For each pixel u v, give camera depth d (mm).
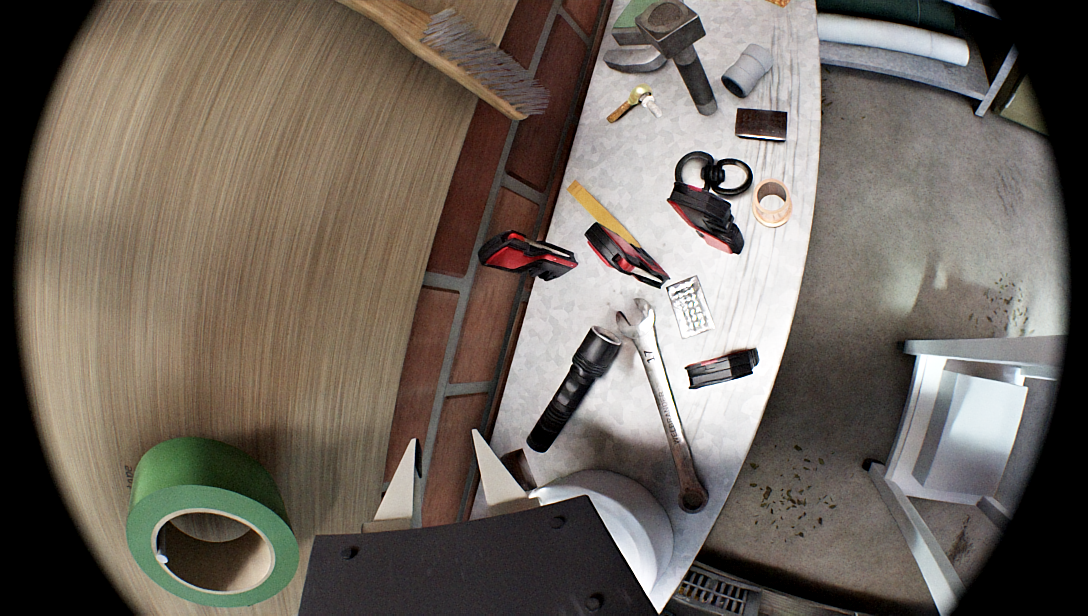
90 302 100
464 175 338
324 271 226
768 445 932
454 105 276
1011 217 509
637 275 290
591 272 394
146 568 84
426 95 253
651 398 337
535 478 393
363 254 248
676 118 360
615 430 352
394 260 270
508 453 416
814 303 923
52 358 77
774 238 293
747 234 308
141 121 108
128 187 111
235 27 133
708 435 301
